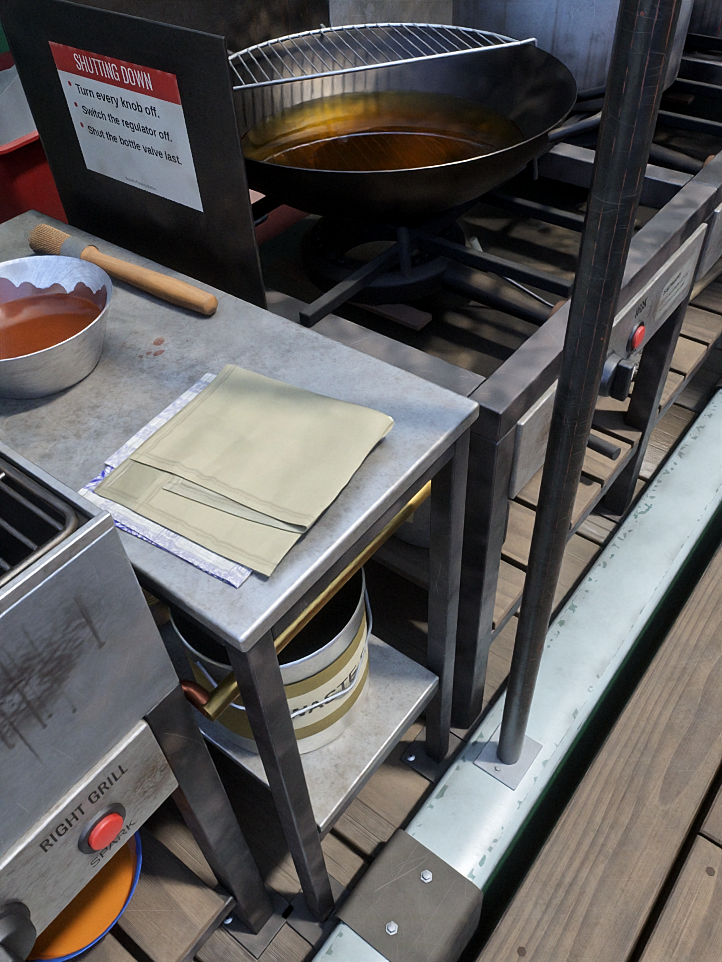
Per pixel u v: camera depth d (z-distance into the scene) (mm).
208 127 576
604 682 898
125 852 683
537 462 672
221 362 567
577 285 424
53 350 508
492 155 612
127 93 609
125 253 682
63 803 419
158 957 647
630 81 344
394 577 1074
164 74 571
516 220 998
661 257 729
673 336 908
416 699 725
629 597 971
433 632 706
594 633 937
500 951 757
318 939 765
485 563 689
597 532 1114
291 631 541
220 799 576
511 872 951
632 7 326
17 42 660
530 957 753
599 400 1059
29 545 348
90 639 384
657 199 820
